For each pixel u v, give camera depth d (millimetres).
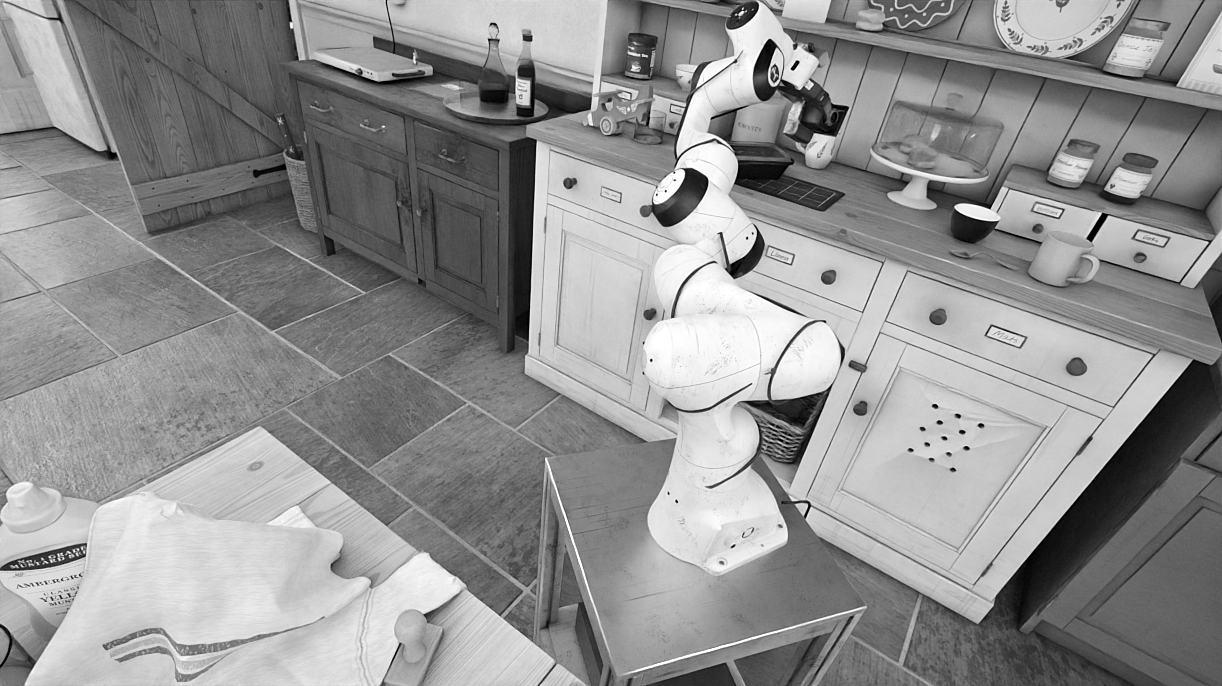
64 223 2790
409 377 2154
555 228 1849
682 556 903
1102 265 1303
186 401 1940
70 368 2008
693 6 1587
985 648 1527
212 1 2636
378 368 2176
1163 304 1172
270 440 832
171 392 1966
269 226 2988
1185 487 1206
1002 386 1300
